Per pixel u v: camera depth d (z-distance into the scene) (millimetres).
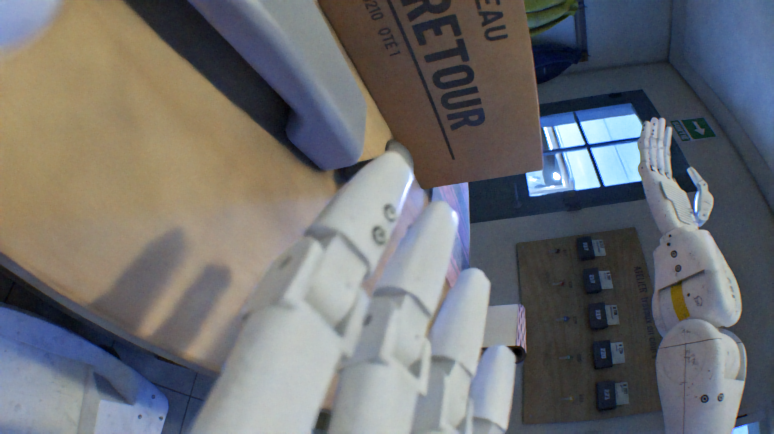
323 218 59
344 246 57
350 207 60
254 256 140
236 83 140
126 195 89
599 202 1571
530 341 1313
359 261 58
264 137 155
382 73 267
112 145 85
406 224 328
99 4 77
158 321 93
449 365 70
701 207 331
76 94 73
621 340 1134
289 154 172
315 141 167
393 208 67
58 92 68
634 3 1670
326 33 145
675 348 255
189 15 115
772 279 886
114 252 83
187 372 960
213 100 127
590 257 1389
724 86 1285
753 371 758
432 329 79
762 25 800
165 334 94
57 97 68
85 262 74
